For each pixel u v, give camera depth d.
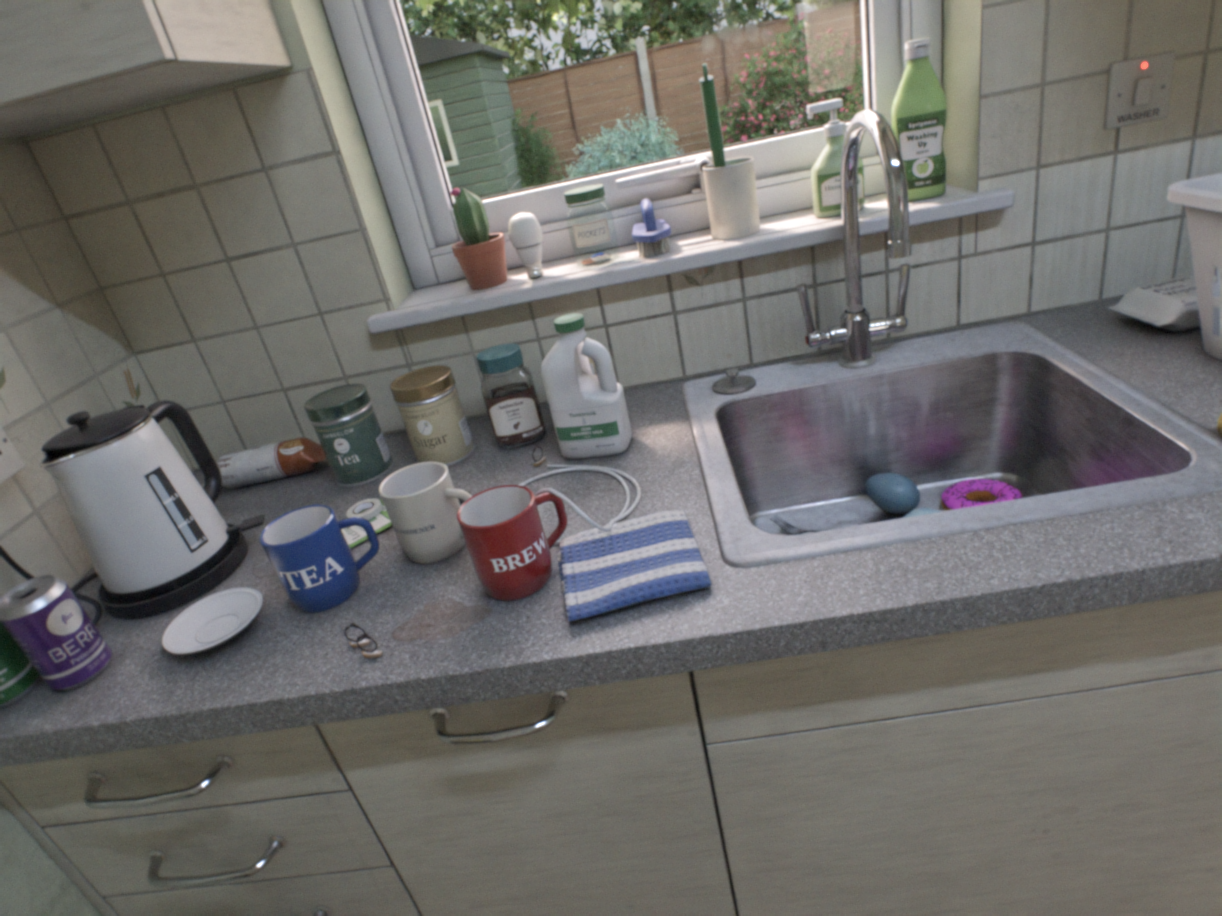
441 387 1.033
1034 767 0.782
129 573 0.853
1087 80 0.981
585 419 0.971
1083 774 0.787
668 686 0.729
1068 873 0.870
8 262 0.968
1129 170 1.035
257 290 1.129
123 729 0.710
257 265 1.111
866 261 1.100
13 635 0.727
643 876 0.876
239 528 0.945
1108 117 0.996
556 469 0.995
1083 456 0.932
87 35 0.690
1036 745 0.766
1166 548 0.623
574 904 0.905
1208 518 0.645
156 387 1.207
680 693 0.733
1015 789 0.799
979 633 0.694
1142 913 0.910
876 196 1.162
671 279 1.116
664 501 0.863
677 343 1.165
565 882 0.883
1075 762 0.778
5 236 0.969
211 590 0.895
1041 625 0.689
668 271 1.077
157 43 0.693
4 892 0.813
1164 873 0.871
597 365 0.958
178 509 0.870
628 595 0.693
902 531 0.714
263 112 1.011
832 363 1.116
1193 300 0.951
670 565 0.720
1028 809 0.814
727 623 0.655
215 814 0.831
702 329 1.153
